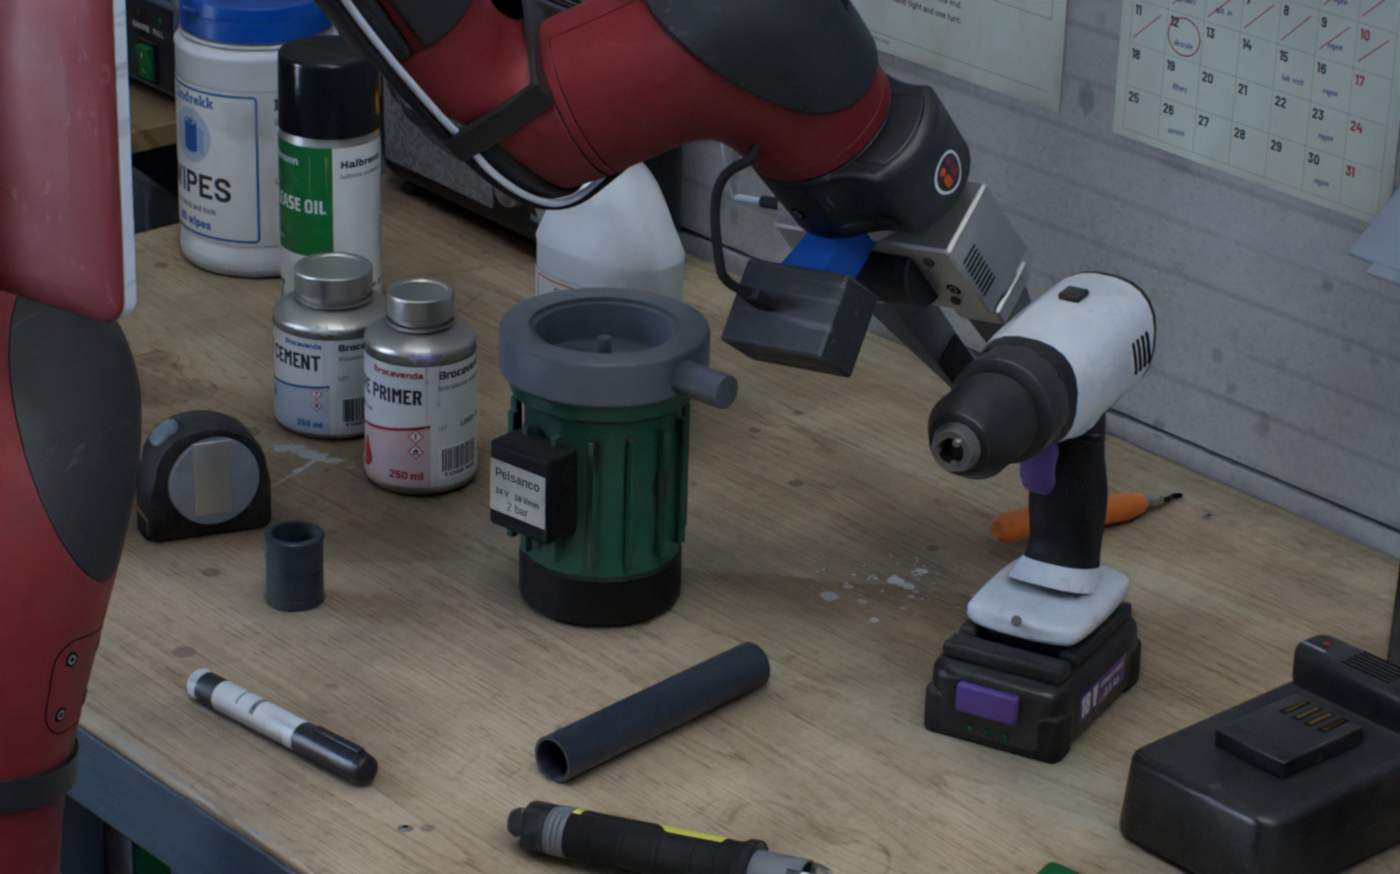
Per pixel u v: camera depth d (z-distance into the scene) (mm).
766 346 1844
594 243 2109
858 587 2029
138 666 1916
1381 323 2059
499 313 2394
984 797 1813
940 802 1807
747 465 2179
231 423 2058
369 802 1790
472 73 1763
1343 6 2019
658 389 1908
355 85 2239
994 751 1857
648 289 2107
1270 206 2101
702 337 1932
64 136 1493
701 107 1770
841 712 1891
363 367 2178
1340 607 2024
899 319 1973
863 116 1803
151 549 2047
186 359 2305
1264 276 2118
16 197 1520
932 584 2036
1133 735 1878
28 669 1603
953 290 1884
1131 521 2121
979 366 1767
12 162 1515
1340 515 2120
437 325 2098
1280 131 2077
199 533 2061
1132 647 1913
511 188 1799
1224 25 2089
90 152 1490
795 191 1830
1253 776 1741
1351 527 2116
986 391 1738
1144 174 2170
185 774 1810
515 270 2467
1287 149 2077
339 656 1933
